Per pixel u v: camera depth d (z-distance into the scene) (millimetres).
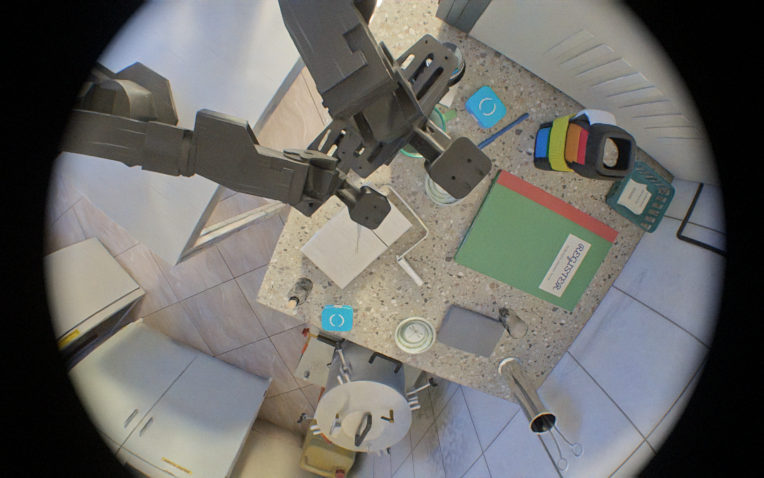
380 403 945
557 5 327
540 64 489
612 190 605
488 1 392
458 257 631
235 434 1342
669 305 516
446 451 987
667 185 571
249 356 1763
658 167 601
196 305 1669
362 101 195
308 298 678
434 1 516
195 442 1206
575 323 704
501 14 408
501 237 620
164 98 533
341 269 638
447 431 1041
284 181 299
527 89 560
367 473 1547
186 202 599
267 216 1195
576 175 607
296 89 1367
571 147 465
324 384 1390
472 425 929
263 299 678
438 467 982
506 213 606
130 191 590
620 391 539
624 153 414
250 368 1788
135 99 482
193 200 598
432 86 277
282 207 1347
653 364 498
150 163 254
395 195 616
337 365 1093
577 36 360
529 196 597
